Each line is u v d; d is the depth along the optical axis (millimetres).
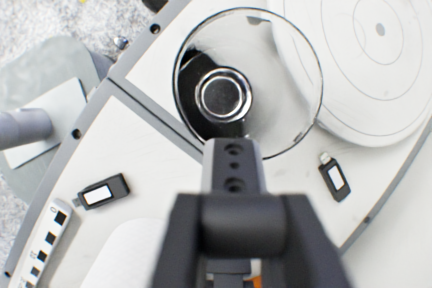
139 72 226
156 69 228
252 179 65
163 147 245
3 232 872
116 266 166
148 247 199
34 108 497
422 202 275
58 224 229
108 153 238
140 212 255
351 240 305
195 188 258
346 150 274
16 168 557
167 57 227
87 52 529
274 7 198
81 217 247
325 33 208
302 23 204
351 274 308
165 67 229
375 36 215
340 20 207
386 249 284
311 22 204
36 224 241
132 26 794
